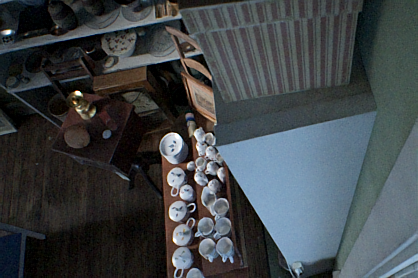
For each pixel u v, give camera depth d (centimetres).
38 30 191.5
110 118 193.7
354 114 50.2
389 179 44.8
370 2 44.5
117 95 226.4
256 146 51.0
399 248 46.6
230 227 156.1
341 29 41.6
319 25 40.4
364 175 68.7
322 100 51.3
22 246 222.2
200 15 35.8
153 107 246.4
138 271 238.0
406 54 35.6
